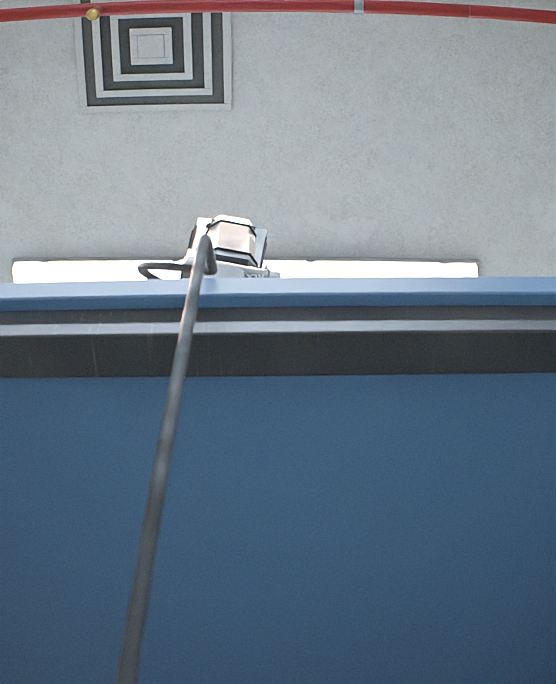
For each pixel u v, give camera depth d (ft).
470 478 2.357
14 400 2.237
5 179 9.358
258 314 2.038
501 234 9.637
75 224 9.661
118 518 2.460
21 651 2.836
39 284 2.126
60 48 8.538
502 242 9.691
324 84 8.741
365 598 2.633
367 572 2.567
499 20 8.289
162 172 9.311
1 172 9.312
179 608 2.674
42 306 2.081
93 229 9.694
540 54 8.470
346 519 2.445
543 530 2.468
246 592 2.624
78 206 9.539
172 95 8.760
